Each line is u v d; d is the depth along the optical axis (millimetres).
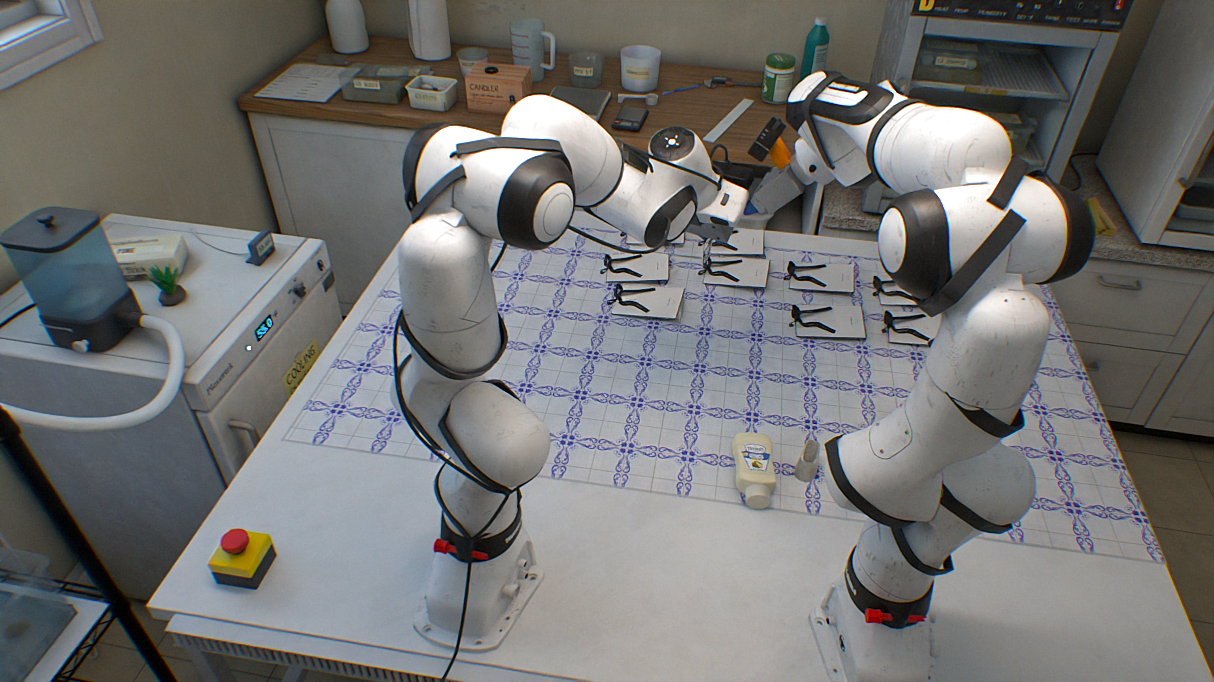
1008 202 826
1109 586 1309
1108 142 2384
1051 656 1212
